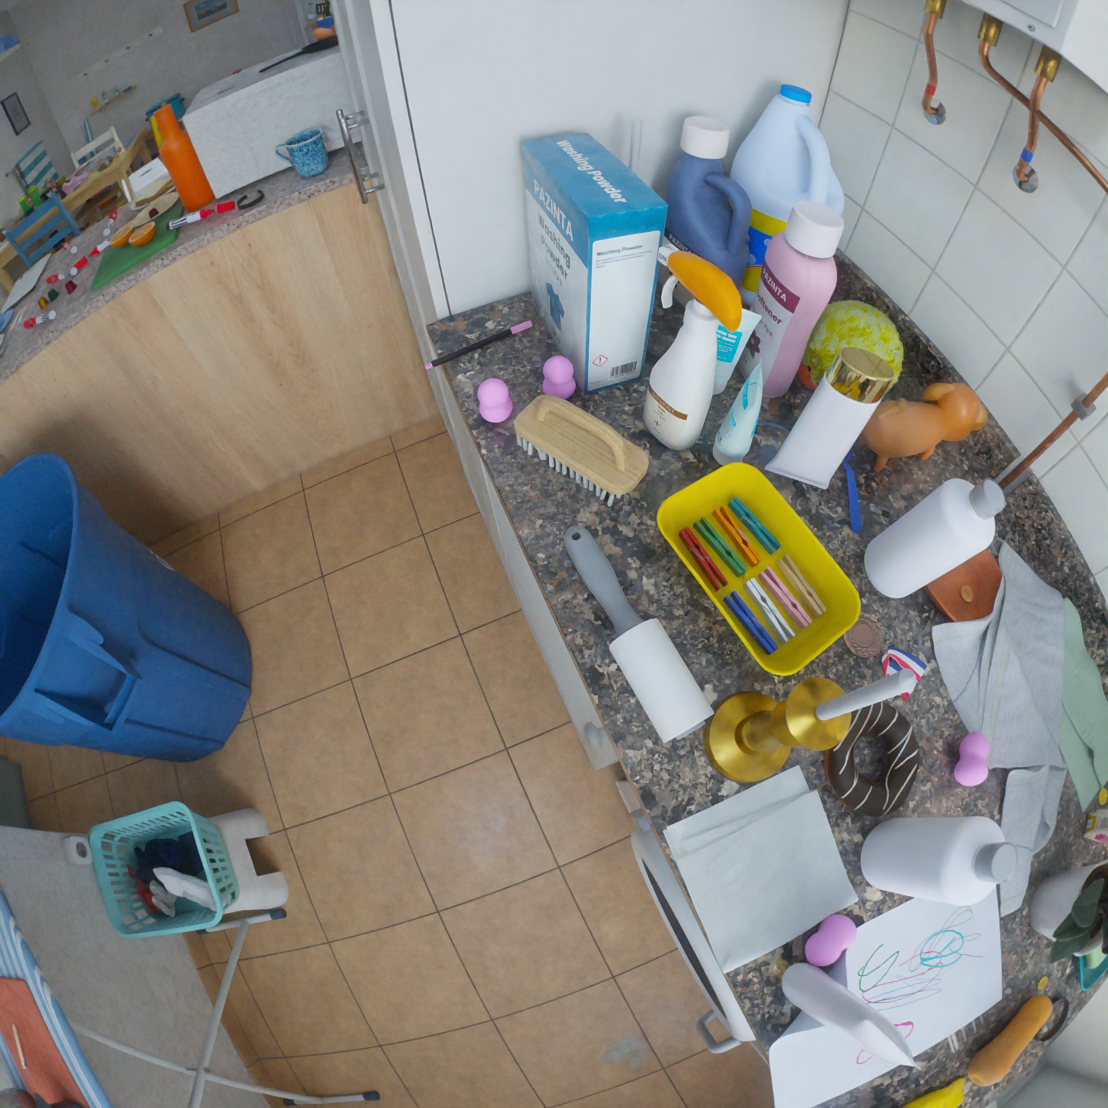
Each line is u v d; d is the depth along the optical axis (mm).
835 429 473
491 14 349
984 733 457
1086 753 434
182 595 1119
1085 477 448
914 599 528
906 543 458
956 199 456
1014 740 441
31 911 544
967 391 518
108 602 796
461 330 690
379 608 1479
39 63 1382
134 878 868
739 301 410
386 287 1229
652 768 467
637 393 640
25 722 628
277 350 1231
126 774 1249
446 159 494
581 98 477
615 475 543
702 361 483
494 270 667
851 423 458
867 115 497
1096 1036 314
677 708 440
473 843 1225
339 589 1503
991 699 471
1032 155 302
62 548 1028
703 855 429
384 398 1567
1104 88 138
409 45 353
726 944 392
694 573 501
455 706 1369
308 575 1521
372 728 1342
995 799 430
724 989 548
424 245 589
